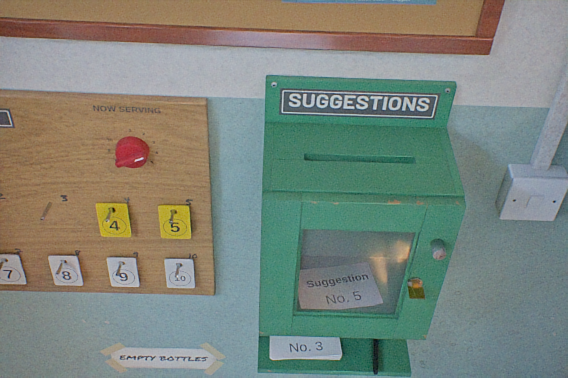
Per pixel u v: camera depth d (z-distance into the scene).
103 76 0.933
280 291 0.978
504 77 0.933
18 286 1.210
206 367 1.411
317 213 0.872
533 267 1.198
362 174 0.895
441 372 1.422
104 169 1.025
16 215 1.091
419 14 0.856
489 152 1.022
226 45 0.879
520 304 1.268
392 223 0.884
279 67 0.922
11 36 0.873
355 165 0.908
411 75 0.931
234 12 0.854
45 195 1.062
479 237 1.147
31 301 1.265
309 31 0.869
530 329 1.320
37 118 0.962
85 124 0.968
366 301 1.090
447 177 0.898
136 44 0.900
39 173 1.031
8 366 1.408
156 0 0.844
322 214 0.873
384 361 1.167
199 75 0.931
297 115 0.961
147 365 1.406
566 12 0.868
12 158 1.011
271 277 0.957
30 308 1.279
